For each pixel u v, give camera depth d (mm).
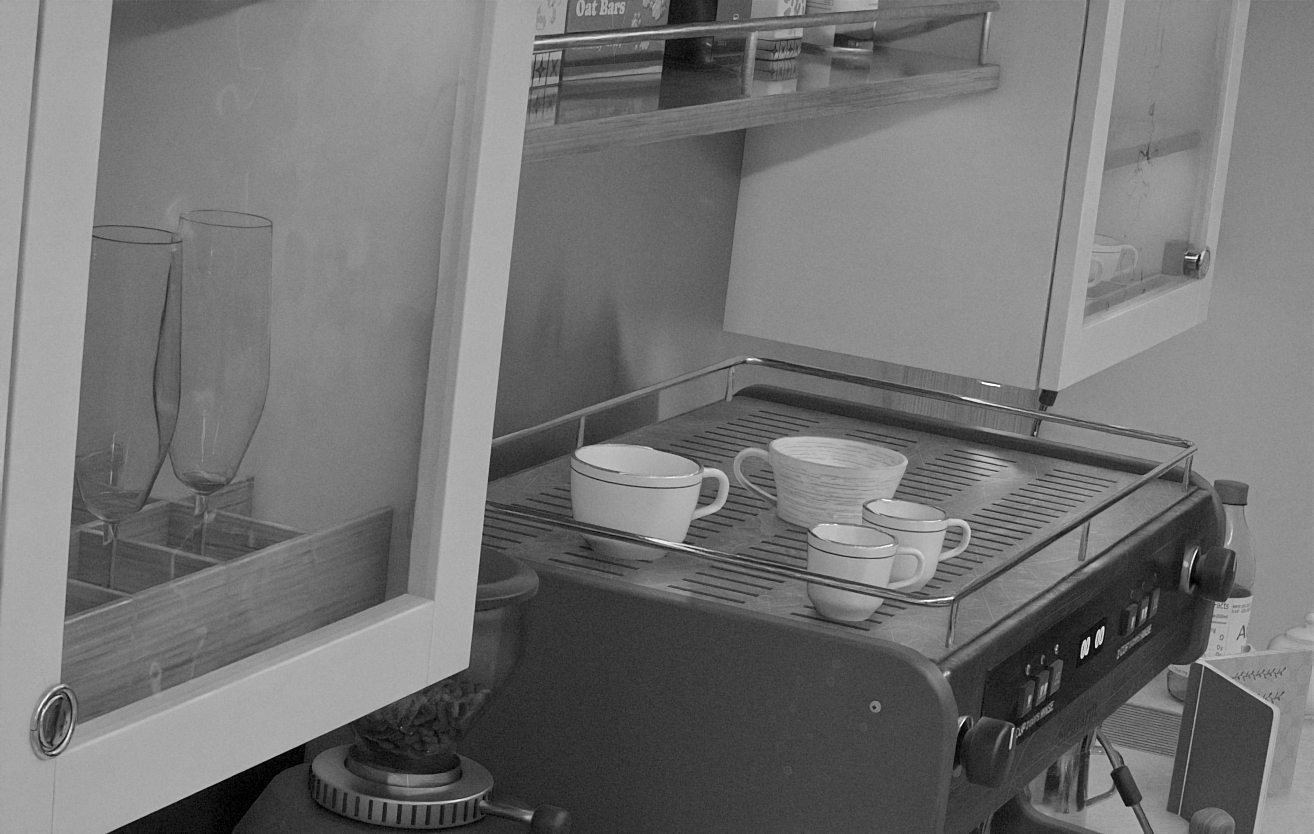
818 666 2045
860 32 2688
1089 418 3904
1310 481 3801
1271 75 3752
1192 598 2664
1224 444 3838
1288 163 3759
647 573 2176
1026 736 2234
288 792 1993
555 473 2439
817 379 3168
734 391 2964
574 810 2132
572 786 2130
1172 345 3848
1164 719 3604
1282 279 3781
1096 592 2349
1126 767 2684
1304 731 3610
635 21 2288
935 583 2238
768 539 2310
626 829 2118
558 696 2125
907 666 2020
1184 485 2627
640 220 2685
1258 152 3772
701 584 2164
